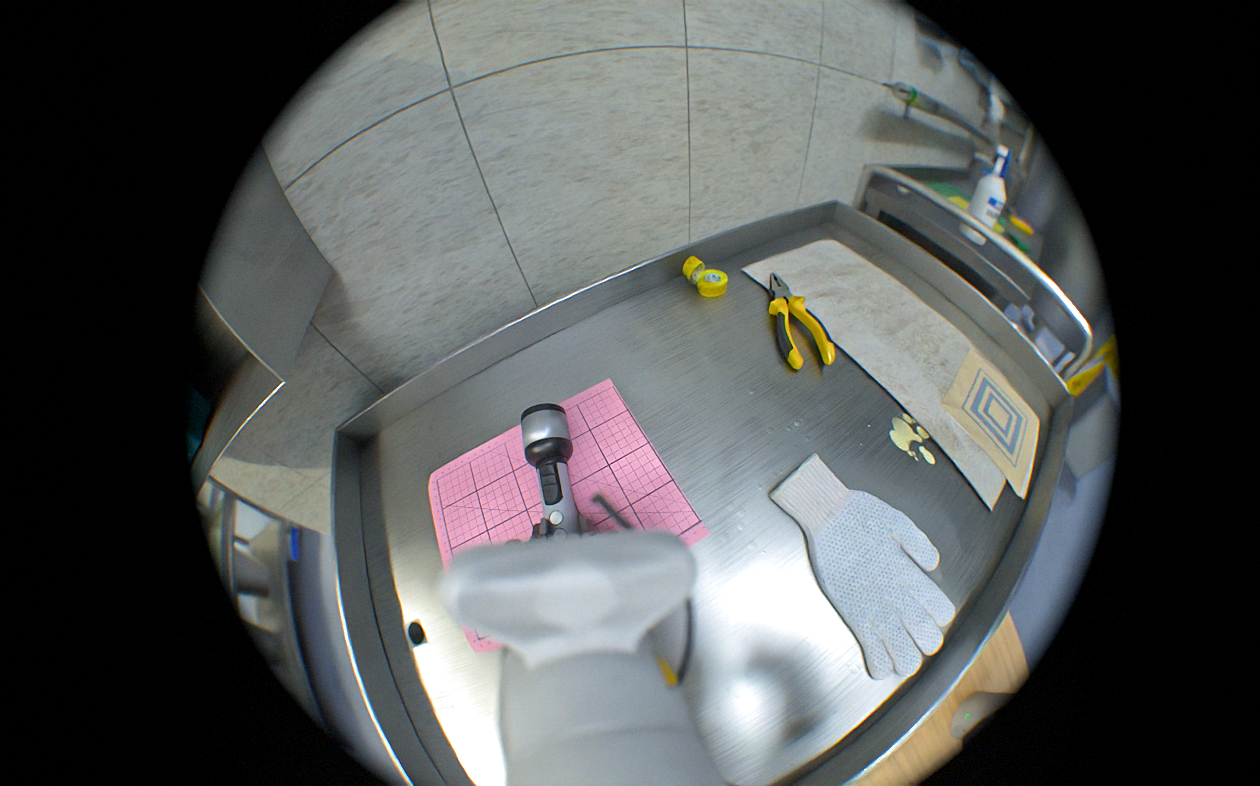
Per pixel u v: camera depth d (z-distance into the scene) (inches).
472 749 6.14
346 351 12.20
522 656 3.39
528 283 16.16
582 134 11.60
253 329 4.25
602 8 6.97
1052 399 10.37
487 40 6.34
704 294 17.55
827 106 15.18
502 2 5.13
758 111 14.10
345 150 6.39
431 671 7.94
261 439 10.55
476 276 14.17
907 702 5.47
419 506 11.99
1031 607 20.78
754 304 16.90
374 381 14.42
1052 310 28.66
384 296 11.87
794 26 9.56
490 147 10.06
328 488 16.58
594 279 18.32
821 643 7.93
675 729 2.45
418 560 10.58
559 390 14.83
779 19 9.08
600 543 3.87
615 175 14.00
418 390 14.51
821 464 11.03
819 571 8.98
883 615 7.67
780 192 20.07
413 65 5.57
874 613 7.78
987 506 8.92
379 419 14.06
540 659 3.18
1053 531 26.10
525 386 15.21
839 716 6.26
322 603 31.46
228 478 9.02
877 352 14.05
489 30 6.00
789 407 13.06
